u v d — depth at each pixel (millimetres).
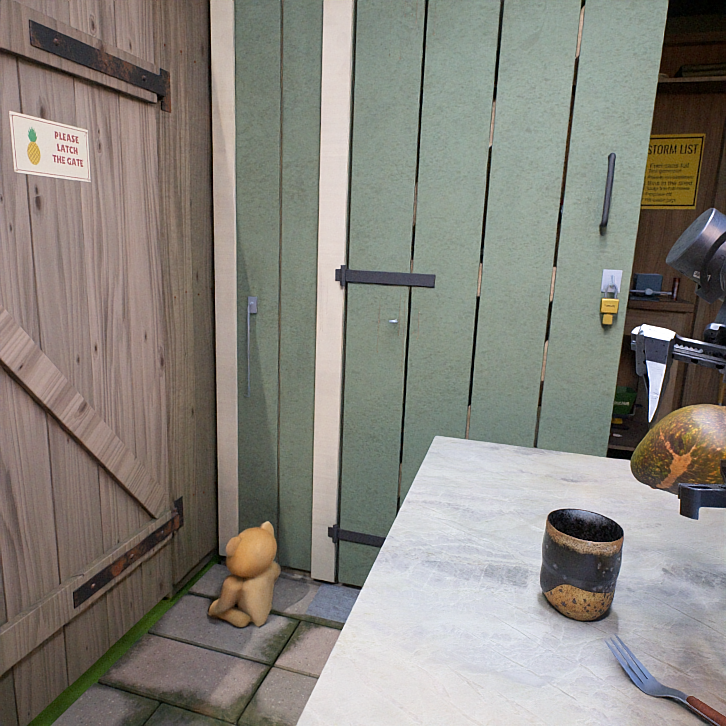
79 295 1299
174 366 1674
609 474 1028
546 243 1489
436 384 1646
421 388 1661
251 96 1655
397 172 1563
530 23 1402
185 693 1444
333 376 1732
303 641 1644
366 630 598
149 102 1444
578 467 1055
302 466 1842
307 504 1864
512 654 572
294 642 1639
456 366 1619
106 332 1394
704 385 3061
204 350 1821
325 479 1808
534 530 819
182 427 1744
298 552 1910
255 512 1929
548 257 1494
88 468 1380
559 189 1455
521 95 1439
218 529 2023
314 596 1840
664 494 954
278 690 1464
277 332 1777
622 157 1401
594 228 1449
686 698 509
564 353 1529
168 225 1582
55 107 1186
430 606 641
